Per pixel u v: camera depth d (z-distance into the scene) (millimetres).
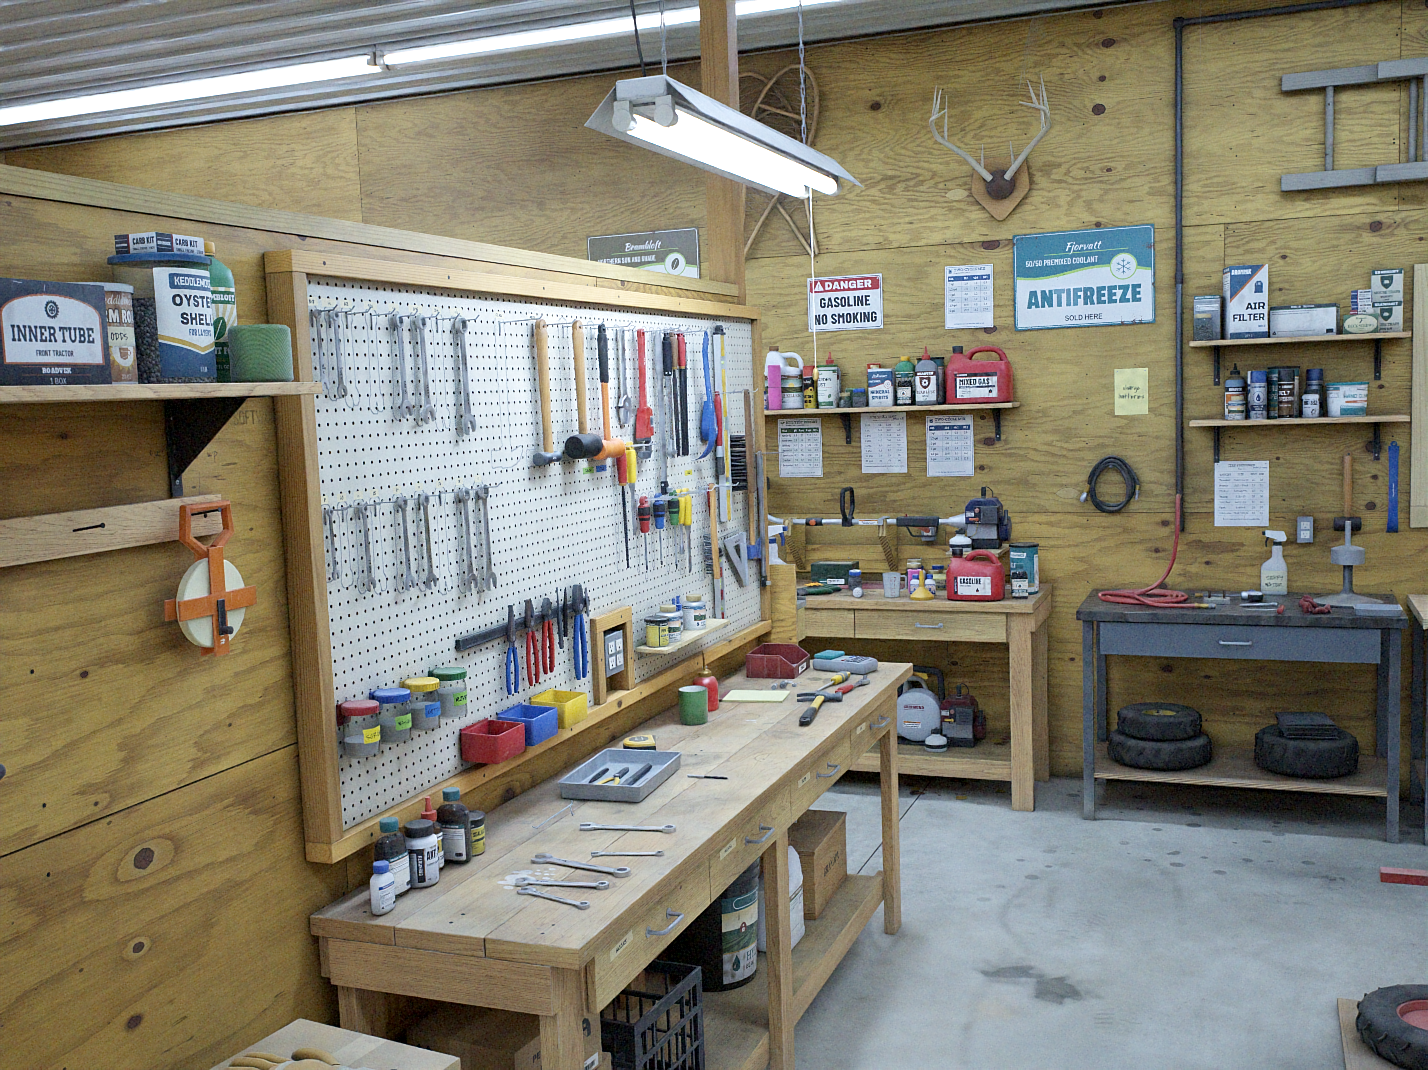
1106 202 5986
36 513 1962
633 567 3751
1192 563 6022
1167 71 5839
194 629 2174
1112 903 4807
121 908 2110
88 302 1793
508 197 7027
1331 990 4073
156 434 2175
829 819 4507
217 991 2306
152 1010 2170
